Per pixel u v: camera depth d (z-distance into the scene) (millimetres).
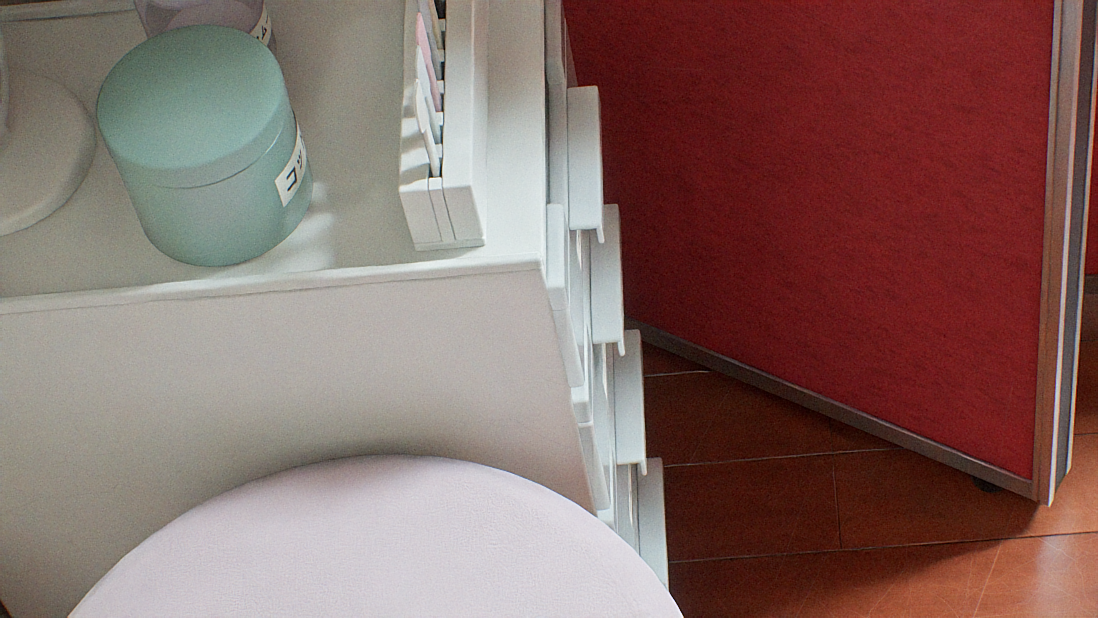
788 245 1608
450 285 1180
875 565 1695
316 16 1284
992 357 1582
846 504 1726
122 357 1224
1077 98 1359
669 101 1554
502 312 1197
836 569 1697
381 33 1272
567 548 1211
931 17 1360
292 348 1219
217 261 1190
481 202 1177
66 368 1231
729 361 1758
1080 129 1389
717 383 1798
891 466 1739
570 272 1220
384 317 1199
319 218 1206
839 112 1470
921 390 1656
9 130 1246
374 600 1204
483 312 1197
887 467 1739
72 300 1187
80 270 1205
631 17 1508
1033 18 1317
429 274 1172
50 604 1416
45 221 1226
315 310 1194
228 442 1285
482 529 1222
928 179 1474
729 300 1698
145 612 1218
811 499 1732
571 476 1314
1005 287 1516
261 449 1291
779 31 1441
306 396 1252
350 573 1215
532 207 1193
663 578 1511
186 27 1184
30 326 1202
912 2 1359
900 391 1671
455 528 1224
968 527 1704
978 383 1613
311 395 1252
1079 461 1723
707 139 1564
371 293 1184
